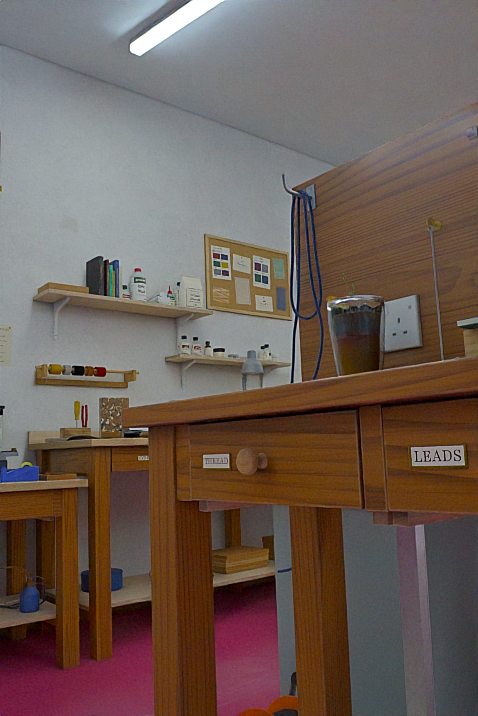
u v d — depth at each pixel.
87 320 3.445
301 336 1.280
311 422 0.737
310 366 1.255
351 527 1.437
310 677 1.093
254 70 3.484
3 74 3.323
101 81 3.707
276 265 4.394
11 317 3.181
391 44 3.117
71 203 3.478
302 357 1.274
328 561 1.114
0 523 3.009
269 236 4.407
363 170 1.183
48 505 2.494
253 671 2.356
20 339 3.195
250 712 1.317
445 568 1.249
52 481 2.483
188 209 3.989
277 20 2.970
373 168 1.165
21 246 3.264
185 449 0.928
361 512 1.418
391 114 3.946
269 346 4.266
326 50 3.219
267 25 3.019
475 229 0.998
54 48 3.354
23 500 2.435
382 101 3.770
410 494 0.627
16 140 3.322
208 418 0.833
